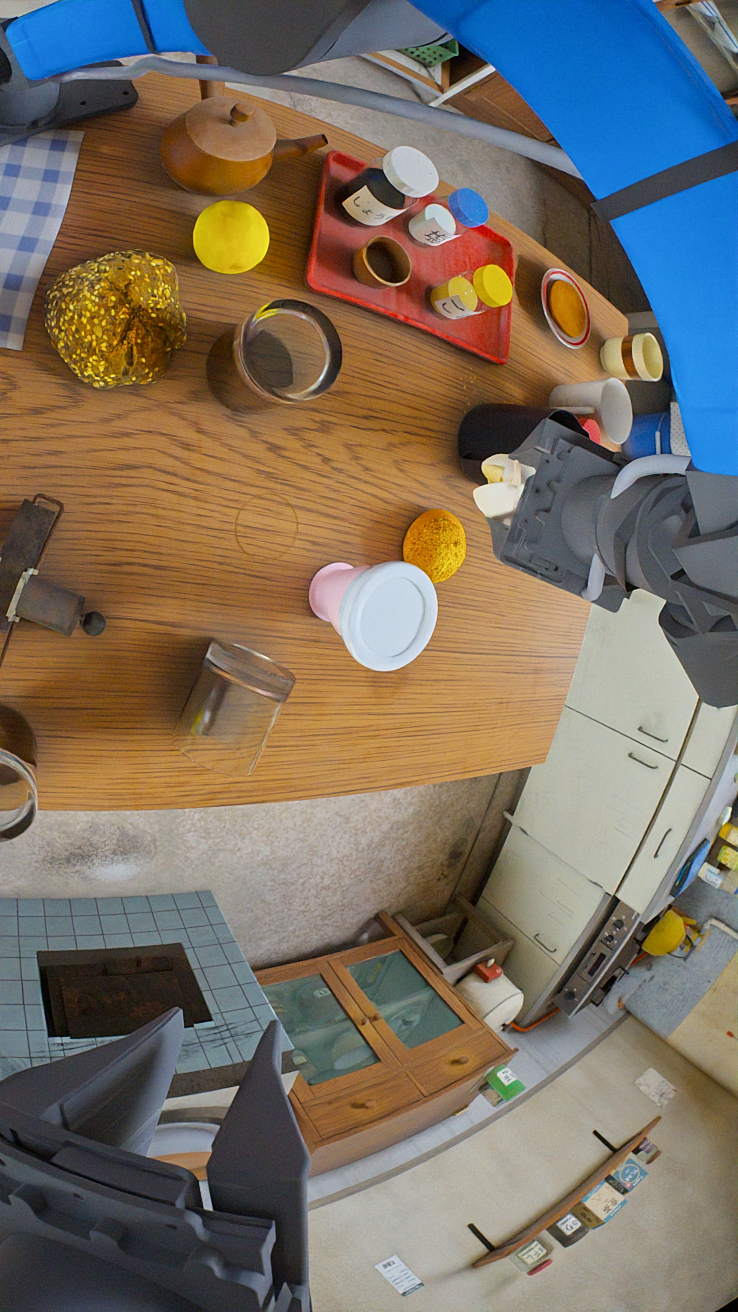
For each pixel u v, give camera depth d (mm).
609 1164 714
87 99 255
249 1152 68
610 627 1542
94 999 912
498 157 1138
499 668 621
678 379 117
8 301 308
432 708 589
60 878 1211
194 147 268
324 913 1653
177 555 424
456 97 955
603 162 78
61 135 269
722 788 1139
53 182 285
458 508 528
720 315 88
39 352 333
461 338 470
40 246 303
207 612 448
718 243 71
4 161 260
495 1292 372
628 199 82
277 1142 72
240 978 1091
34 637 392
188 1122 763
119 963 1044
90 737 433
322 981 1411
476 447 474
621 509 201
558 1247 486
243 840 1414
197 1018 939
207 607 446
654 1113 941
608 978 1417
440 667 576
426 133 1030
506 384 514
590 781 1549
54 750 422
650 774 1336
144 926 1206
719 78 445
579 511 252
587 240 1372
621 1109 1020
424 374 470
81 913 1191
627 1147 750
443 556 490
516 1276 417
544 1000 1494
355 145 367
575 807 1589
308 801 1468
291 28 77
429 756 610
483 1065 1058
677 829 1205
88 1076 93
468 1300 365
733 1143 592
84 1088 88
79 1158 60
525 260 482
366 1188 871
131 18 104
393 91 946
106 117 277
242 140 270
